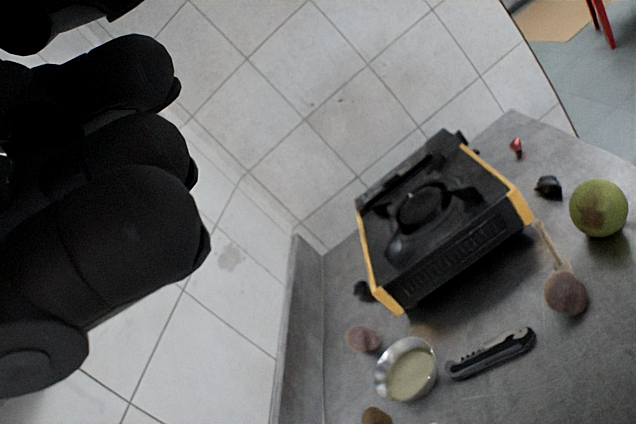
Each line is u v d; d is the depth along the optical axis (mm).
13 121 78
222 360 484
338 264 876
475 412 369
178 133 84
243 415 443
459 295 526
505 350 387
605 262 370
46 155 80
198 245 65
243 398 464
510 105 824
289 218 971
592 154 498
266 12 755
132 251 52
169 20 761
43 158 78
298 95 834
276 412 474
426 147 759
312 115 853
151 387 369
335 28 767
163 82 94
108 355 353
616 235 380
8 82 76
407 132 864
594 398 282
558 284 363
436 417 401
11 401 246
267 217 906
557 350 347
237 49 791
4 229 53
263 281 704
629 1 2156
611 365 290
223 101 843
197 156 819
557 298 358
